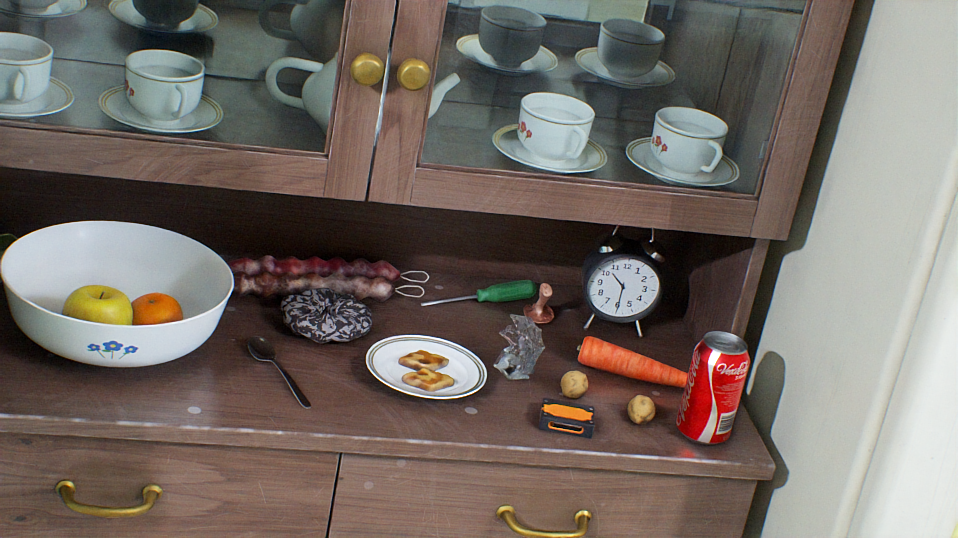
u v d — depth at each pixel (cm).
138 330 185.5
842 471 188.8
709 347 195.6
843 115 196.5
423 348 206.6
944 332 171.9
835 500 190.0
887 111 185.5
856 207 191.0
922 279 176.1
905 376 176.2
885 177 184.6
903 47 183.2
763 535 209.0
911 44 181.4
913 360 174.8
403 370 202.7
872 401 183.2
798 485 200.0
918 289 176.6
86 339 185.8
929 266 175.4
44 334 187.4
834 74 200.0
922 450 178.1
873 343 183.9
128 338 185.9
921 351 173.7
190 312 203.2
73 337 185.9
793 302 205.9
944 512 182.1
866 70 191.6
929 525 182.6
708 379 196.0
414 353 204.2
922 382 174.5
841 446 189.6
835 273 194.9
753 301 218.4
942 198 172.4
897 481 179.5
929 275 173.5
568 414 198.1
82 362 189.1
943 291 170.5
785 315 207.9
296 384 195.5
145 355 188.4
